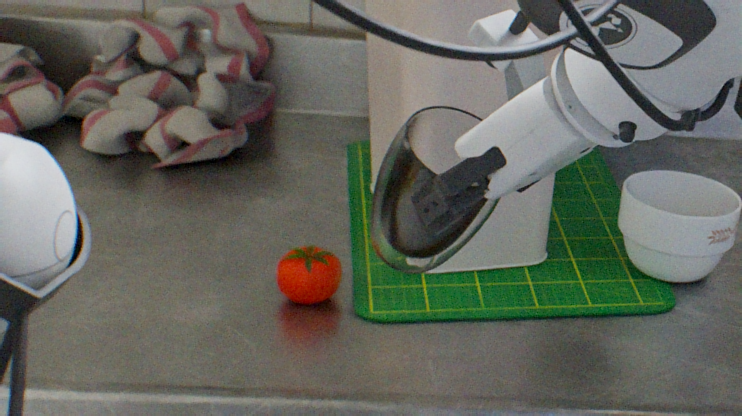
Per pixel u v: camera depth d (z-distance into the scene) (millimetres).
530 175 865
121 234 1306
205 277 1241
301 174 1489
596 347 1193
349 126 1644
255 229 1347
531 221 1307
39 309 1156
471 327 1204
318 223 1375
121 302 1181
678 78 785
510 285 1283
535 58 899
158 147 1474
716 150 1697
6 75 1494
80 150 1489
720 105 838
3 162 660
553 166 871
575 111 839
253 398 1049
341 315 1200
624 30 715
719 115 1727
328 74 1656
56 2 1633
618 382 1141
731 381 1162
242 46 1597
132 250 1276
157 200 1387
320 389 1083
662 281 1324
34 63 1546
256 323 1171
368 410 1058
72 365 1078
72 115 1563
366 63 1656
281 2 1660
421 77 1211
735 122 1732
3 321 672
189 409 1042
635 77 789
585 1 696
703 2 722
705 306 1290
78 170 1437
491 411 1070
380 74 1339
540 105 836
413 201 932
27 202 661
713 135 1735
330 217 1391
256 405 1047
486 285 1277
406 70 1217
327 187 1463
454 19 1194
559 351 1180
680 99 798
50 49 1612
